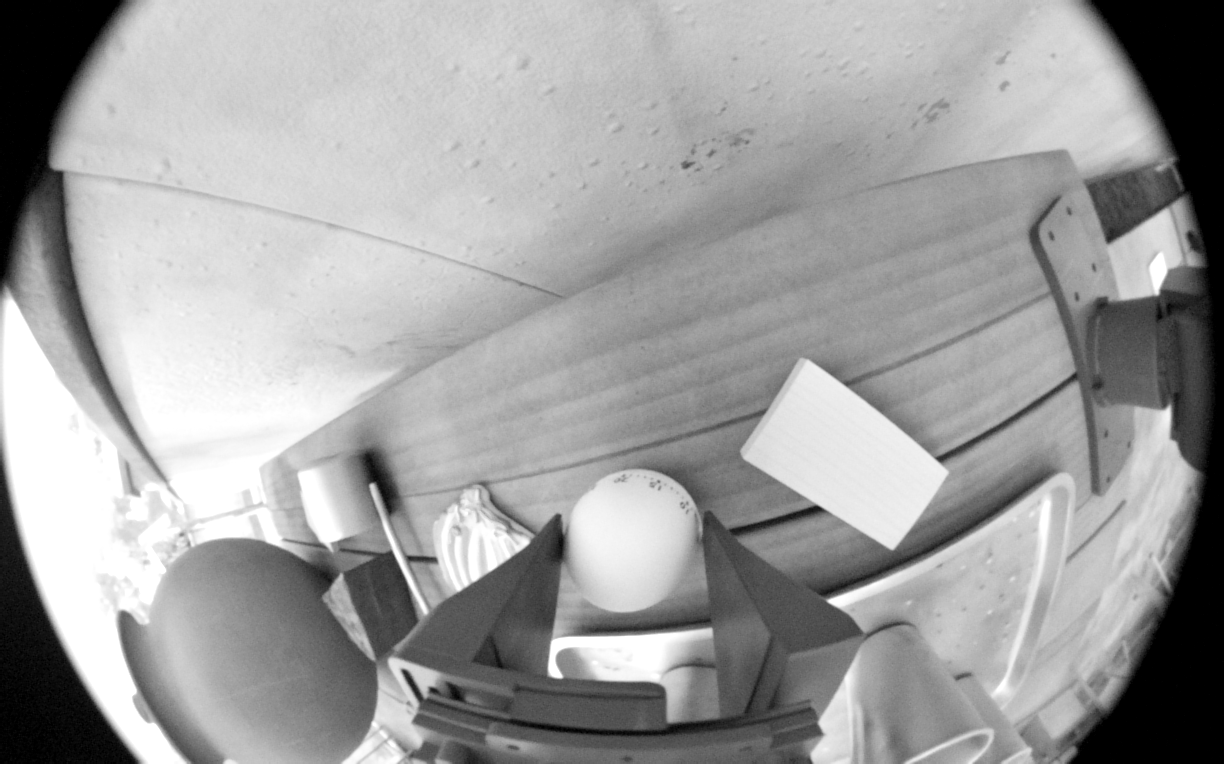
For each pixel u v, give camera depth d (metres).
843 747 0.113
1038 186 0.073
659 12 0.092
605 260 0.373
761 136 0.200
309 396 0.451
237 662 0.102
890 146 0.220
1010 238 0.090
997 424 0.102
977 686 0.067
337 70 0.069
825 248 0.134
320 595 0.248
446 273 0.279
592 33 0.099
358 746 0.158
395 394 0.228
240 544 0.210
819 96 0.155
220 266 0.118
